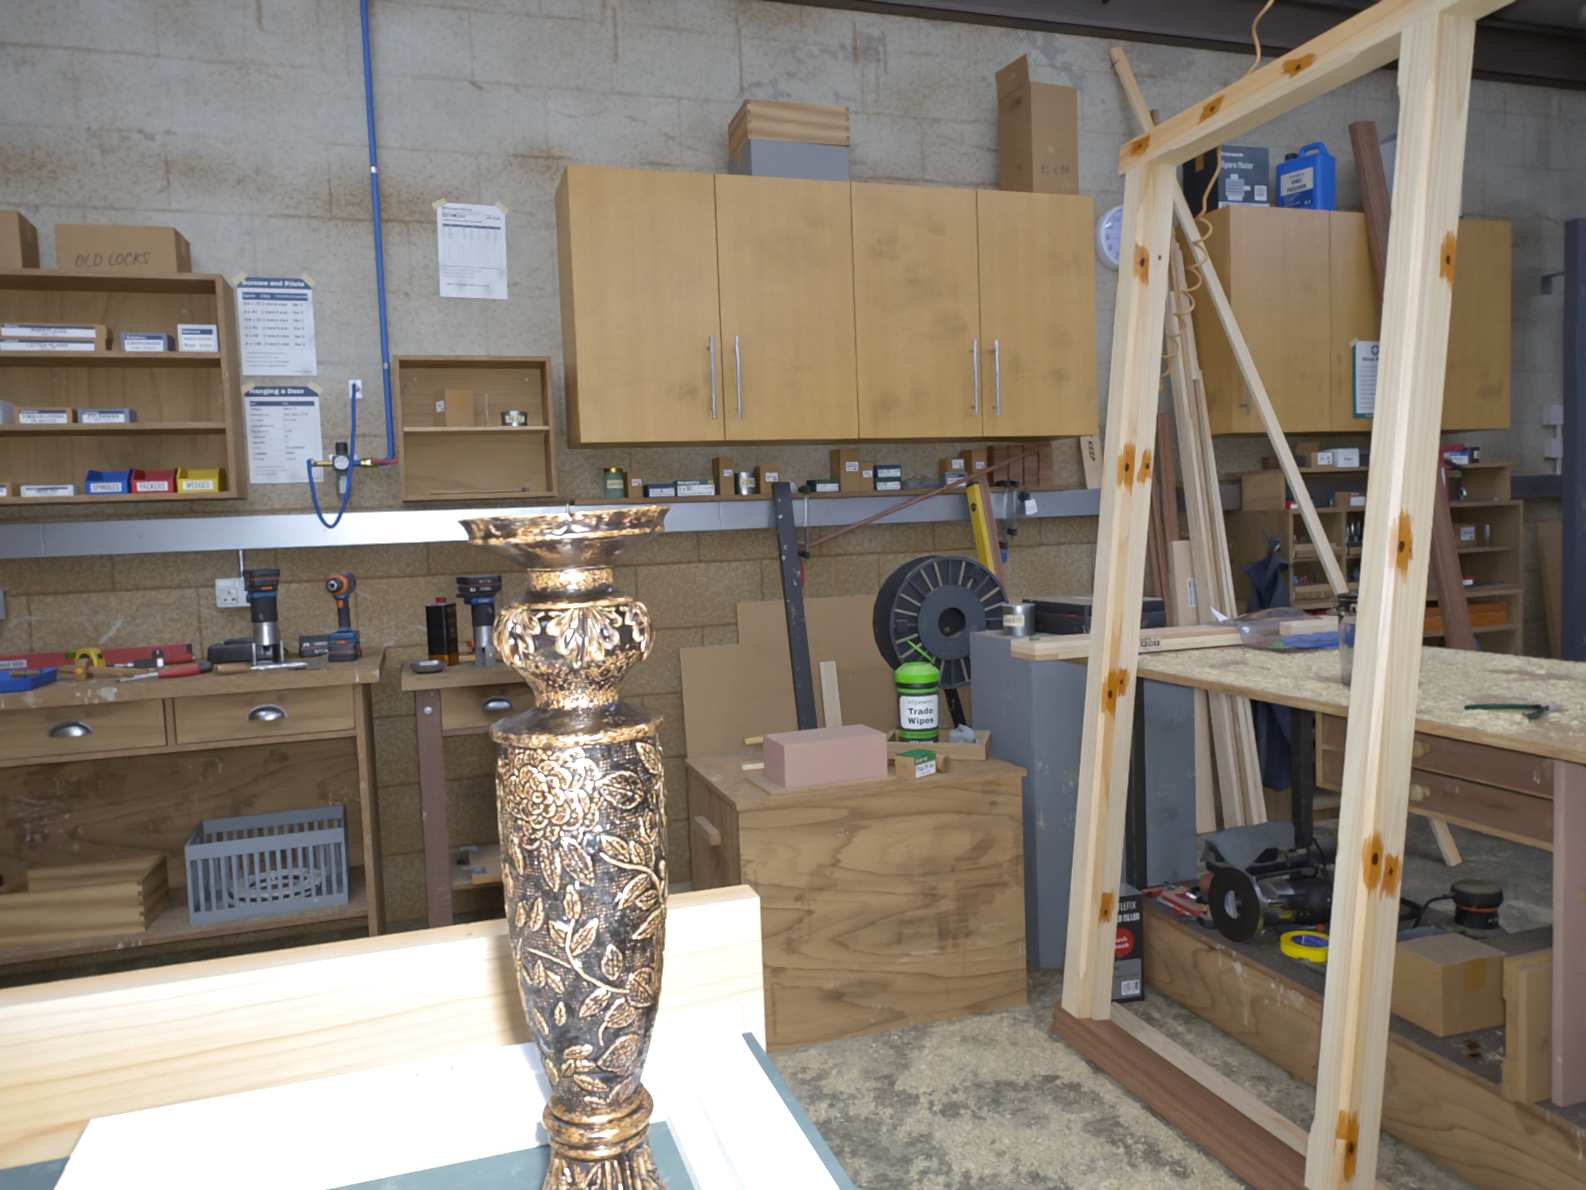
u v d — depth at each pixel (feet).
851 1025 8.918
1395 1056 7.052
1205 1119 7.135
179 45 10.973
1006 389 12.778
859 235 12.136
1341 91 15.284
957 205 12.474
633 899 1.736
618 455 12.502
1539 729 5.791
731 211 11.687
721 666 12.788
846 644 13.337
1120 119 14.248
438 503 11.938
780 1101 2.220
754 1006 3.664
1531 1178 6.207
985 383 12.692
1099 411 14.372
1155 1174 6.937
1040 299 12.853
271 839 10.174
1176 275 14.164
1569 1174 5.993
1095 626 8.587
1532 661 8.038
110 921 9.823
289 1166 2.222
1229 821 13.871
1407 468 6.018
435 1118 2.323
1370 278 14.291
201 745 9.741
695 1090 2.307
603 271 11.313
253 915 10.154
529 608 1.720
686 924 3.578
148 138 10.932
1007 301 12.725
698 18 12.527
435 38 11.692
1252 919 8.383
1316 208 14.201
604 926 1.715
